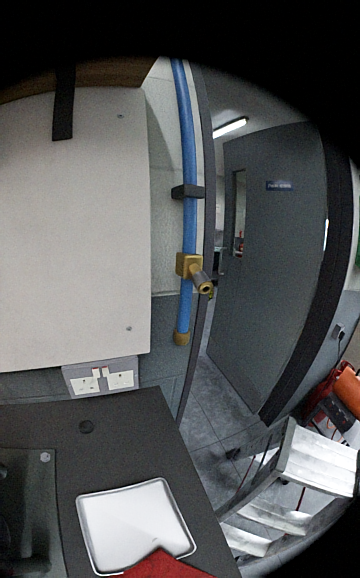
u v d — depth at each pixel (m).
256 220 0.924
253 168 0.747
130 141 0.170
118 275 0.275
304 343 0.790
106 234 0.240
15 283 0.243
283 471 0.293
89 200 0.209
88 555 0.132
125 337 0.335
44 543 0.135
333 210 0.408
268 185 0.709
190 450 1.067
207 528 0.165
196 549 0.135
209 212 0.275
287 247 0.761
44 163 0.164
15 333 0.283
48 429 0.339
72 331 0.306
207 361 1.829
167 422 0.357
